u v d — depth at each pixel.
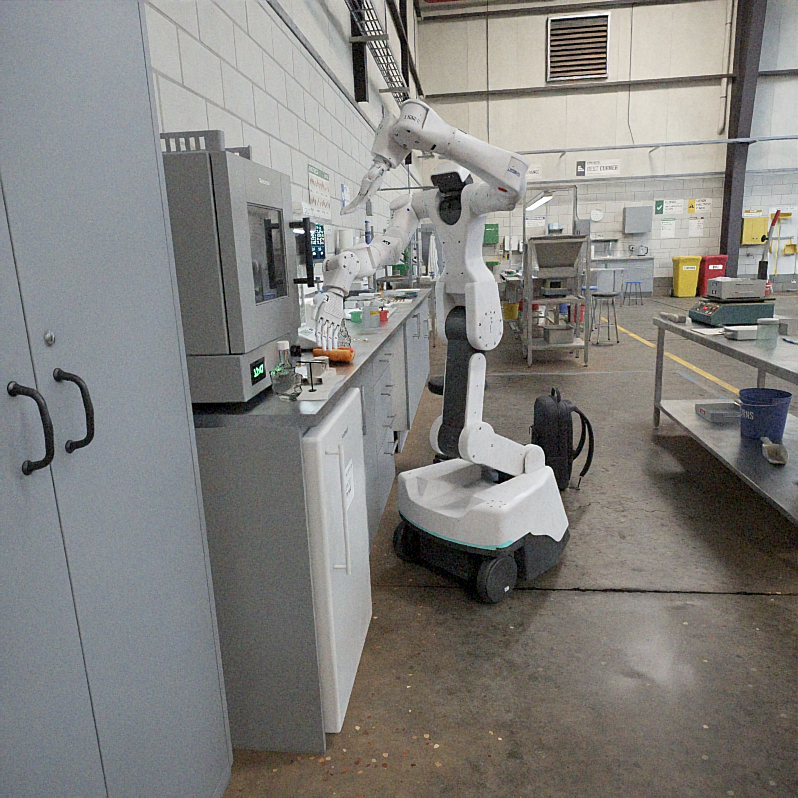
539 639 2.040
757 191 13.521
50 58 0.904
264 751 1.626
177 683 1.261
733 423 3.624
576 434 4.204
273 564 1.500
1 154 0.806
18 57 0.839
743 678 1.822
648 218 13.607
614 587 2.328
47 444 0.827
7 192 0.816
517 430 4.350
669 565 2.469
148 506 1.158
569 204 14.007
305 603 1.514
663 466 3.546
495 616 2.177
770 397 3.442
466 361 2.245
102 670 1.008
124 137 1.095
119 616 1.059
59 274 0.917
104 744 1.011
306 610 1.519
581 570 2.458
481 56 13.525
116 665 1.048
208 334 1.440
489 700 1.775
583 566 2.488
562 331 6.553
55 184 0.911
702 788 1.464
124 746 1.068
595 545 2.656
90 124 0.997
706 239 13.854
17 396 0.829
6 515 0.806
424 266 12.804
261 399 1.566
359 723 1.709
